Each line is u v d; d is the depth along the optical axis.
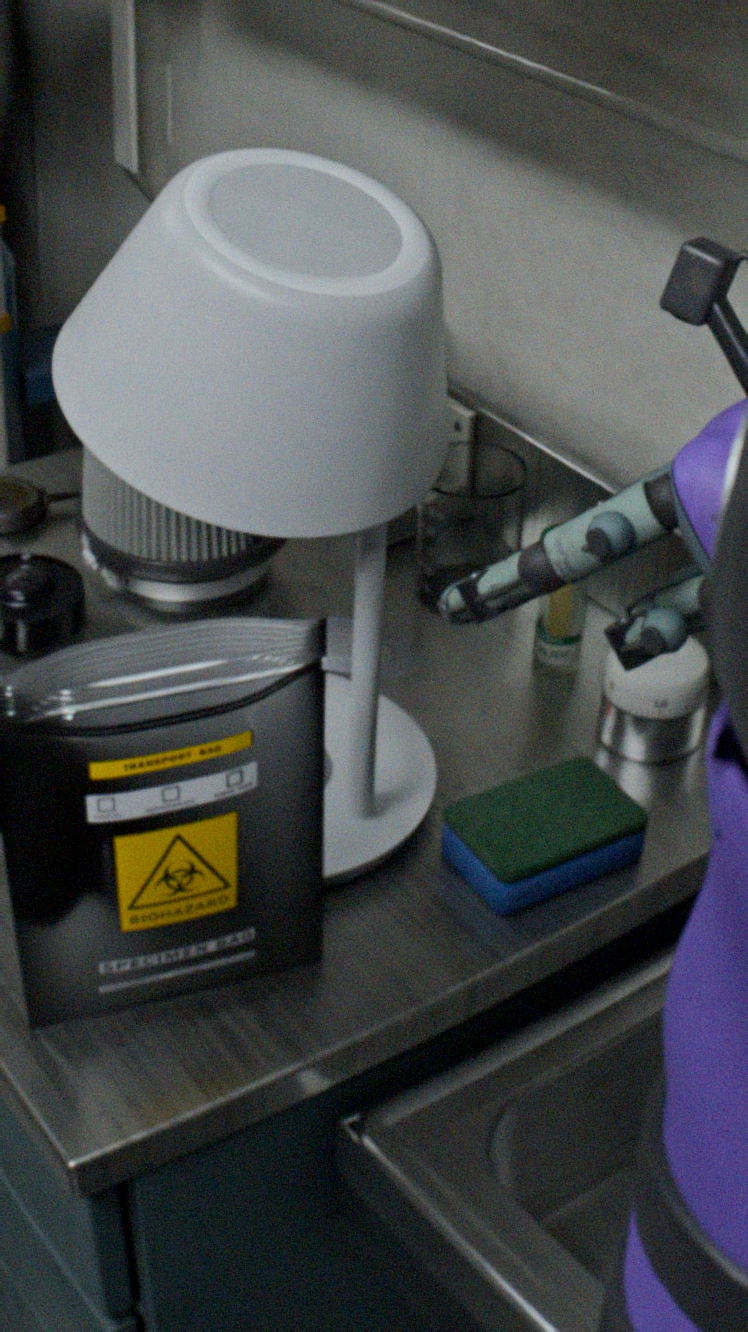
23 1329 0.898
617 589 1.059
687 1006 0.190
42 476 1.223
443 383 0.803
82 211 1.696
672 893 0.835
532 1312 0.604
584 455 1.091
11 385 1.357
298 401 0.732
